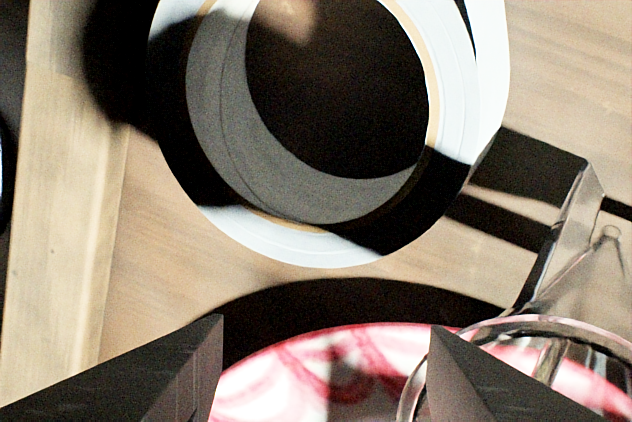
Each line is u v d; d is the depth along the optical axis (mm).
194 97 339
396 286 382
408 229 322
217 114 353
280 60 368
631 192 339
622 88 329
